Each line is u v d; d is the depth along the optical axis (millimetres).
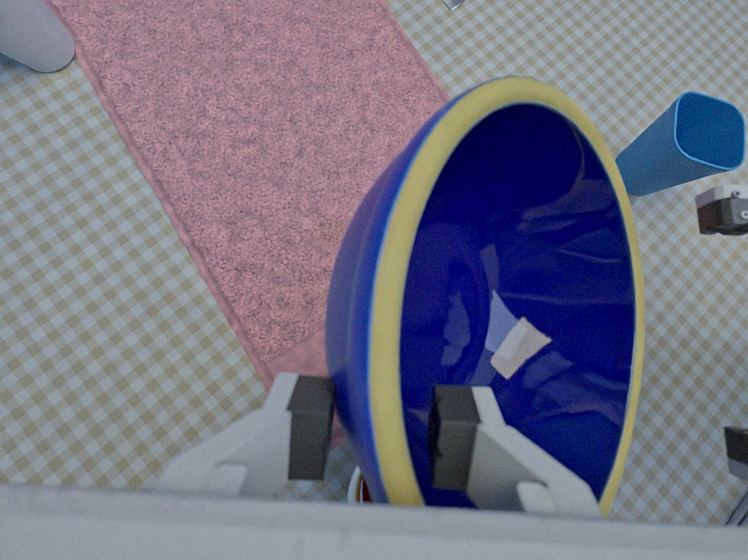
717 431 402
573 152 163
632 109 475
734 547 63
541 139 156
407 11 464
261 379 355
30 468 323
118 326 354
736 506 389
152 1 421
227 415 349
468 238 190
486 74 459
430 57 455
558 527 64
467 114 105
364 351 85
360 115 423
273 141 405
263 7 437
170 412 344
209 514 60
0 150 373
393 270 87
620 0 509
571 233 187
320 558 55
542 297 196
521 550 59
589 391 179
